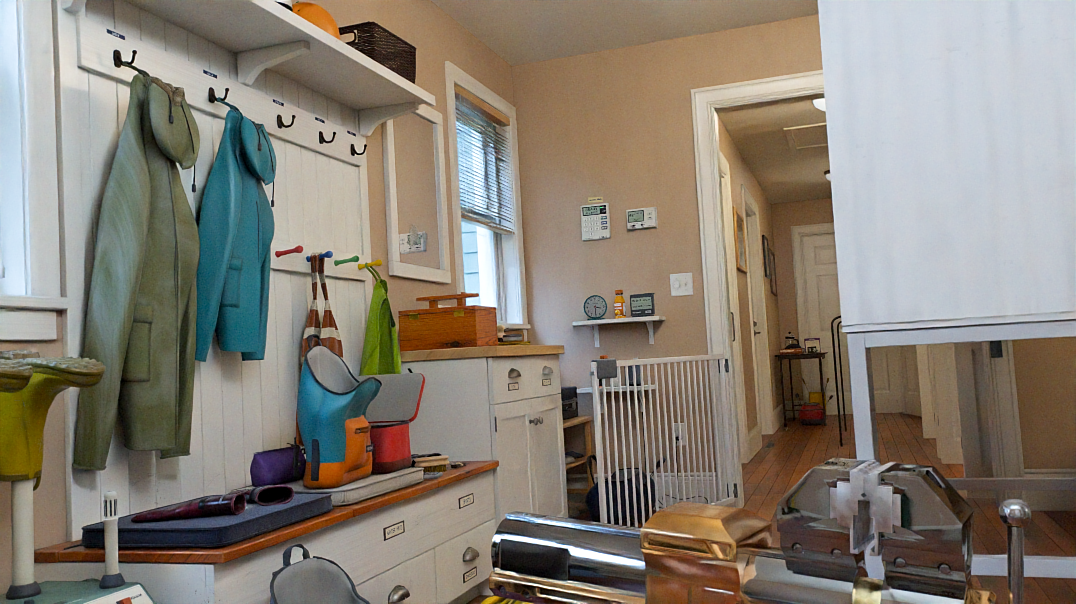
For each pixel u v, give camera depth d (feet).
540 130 16.767
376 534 8.047
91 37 7.279
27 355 5.878
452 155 13.977
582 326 16.367
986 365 14.307
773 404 29.818
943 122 8.202
